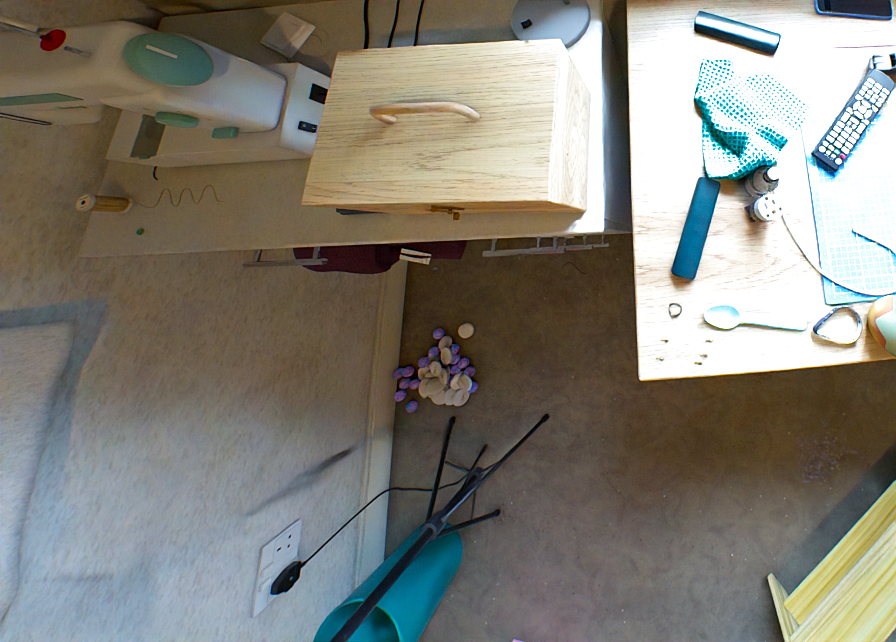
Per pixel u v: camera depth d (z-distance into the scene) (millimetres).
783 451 1054
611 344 1133
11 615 413
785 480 1034
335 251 680
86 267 504
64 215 487
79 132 505
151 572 539
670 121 529
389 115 363
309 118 502
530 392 1095
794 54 558
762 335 456
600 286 1178
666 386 1102
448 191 352
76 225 498
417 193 352
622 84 962
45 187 471
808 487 1028
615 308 1161
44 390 438
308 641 762
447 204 366
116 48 316
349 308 966
